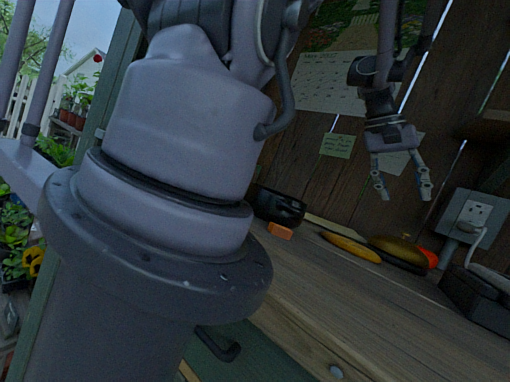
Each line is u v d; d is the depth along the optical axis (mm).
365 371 136
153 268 89
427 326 211
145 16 167
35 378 146
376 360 140
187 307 88
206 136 110
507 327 243
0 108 251
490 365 180
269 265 127
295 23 113
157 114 115
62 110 1476
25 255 675
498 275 280
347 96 696
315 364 152
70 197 127
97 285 91
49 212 112
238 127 112
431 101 575
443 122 556
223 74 109
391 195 597
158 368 127
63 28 274
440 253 519
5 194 1117
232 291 93
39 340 154
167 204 104
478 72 531
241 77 126
